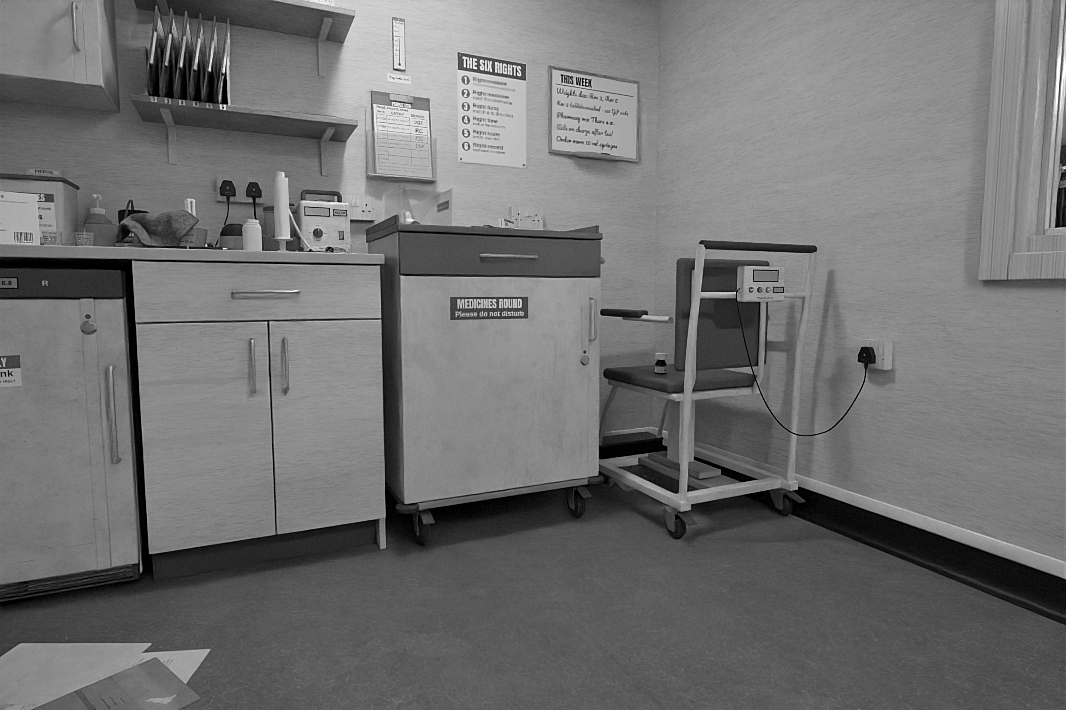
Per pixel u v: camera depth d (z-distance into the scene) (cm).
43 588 154.9
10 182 169.8
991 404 162.8
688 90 266.0
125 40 196.6
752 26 232.1
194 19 204.2
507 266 193.6
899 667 130.3
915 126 178.1
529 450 202.2
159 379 159.1
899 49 181.4
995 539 163.0
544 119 261.5
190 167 207.2
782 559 183.0
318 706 117.9
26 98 182.8
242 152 213.5
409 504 186.5
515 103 255.0
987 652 135.8
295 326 172.3
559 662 132.0
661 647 137.6
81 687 123.0
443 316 185.9
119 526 160.1
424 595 161.2
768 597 160.2
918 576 172.1
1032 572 155.3
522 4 253.1
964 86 165.7
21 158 187.8
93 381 155.1
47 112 189.6
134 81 198.5
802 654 135.0
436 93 240.8
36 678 126.1
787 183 220.2
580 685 124.3
